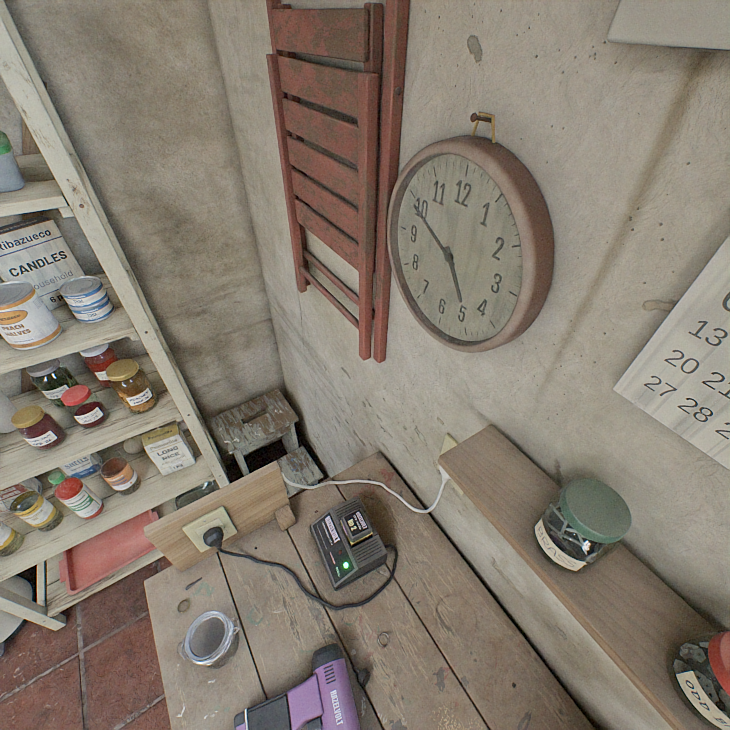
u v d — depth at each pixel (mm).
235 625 702
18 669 1315
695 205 269
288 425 1593
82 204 701
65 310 937
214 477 1400
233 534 777
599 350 373
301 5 578
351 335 894
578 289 368
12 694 1268
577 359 398
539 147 349
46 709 1242
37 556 1156
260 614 716
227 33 854
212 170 1102
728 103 237
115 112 912
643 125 277
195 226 1167
